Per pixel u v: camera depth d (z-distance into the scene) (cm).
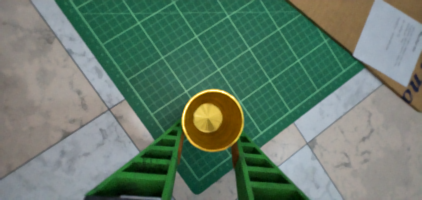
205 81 21.2
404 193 24.9
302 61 22.9
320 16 22.9
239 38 21.8
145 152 9.8
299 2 22.5
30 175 18.8
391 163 24.7
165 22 20.7
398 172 24.8
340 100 23.8
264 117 22.1
